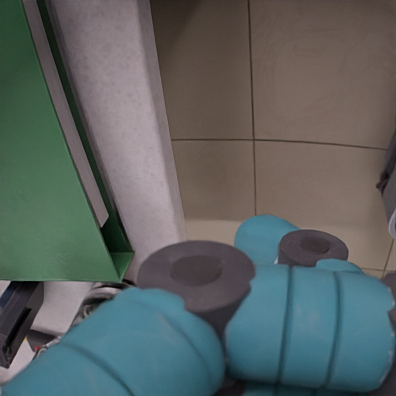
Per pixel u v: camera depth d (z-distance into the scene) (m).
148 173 0.273
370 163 0.985
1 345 0.325
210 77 0.859
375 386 0.085
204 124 0.968
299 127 0.938
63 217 0.268
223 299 0.078
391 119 0.871
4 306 0.346
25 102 0.196
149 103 0.228
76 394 0.058
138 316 0.072
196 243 0.094
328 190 1.078
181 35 0.775
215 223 1.240
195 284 0.081
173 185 0.292
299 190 1.095
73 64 0.207
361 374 0.081
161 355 0.069
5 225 0.281
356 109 0.870
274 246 0.168
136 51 0.199
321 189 1.080
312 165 1.023
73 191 0.248
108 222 0.313
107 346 0.066
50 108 0.200
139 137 0.249
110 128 0.245
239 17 0.728
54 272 0.318
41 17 0.177
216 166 1.070
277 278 0.085
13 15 0.152
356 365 0.080
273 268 0.089
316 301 0.080
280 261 0.162
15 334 0.356
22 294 0.364
